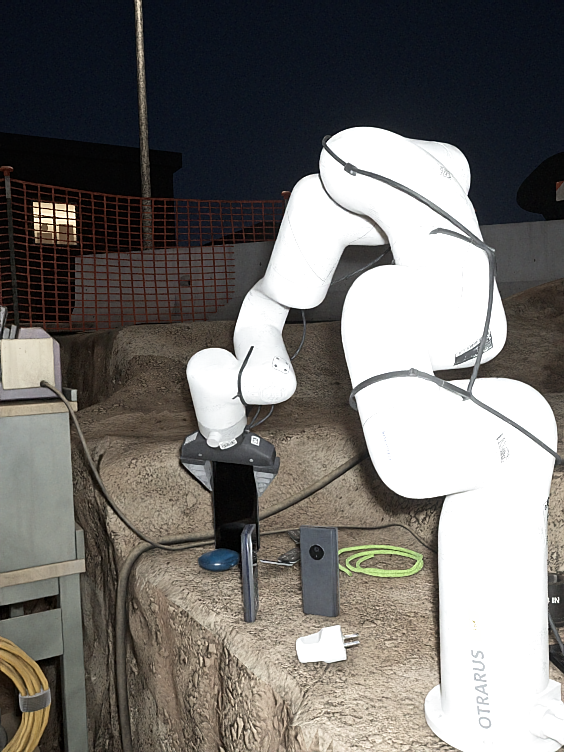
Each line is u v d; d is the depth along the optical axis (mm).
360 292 564
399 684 683
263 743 726
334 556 855
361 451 1333
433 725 593
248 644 789
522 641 561
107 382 2737
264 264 5943
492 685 564
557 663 700
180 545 1195
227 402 946
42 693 1049
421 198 575
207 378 916
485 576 561
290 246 808
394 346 532
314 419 1854
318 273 823
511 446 544
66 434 1120
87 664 1807
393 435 531
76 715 1147
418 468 516
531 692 566
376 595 928
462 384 562
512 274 5422
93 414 2024
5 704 2313
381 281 550
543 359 3024
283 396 935
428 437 510
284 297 845
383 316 540
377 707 642
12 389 1127
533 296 3961
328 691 673
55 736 1934
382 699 656
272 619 858
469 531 571
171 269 6160
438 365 583
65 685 1137
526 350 3154
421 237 606
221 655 831
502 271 5442
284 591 955
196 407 968
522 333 3407
